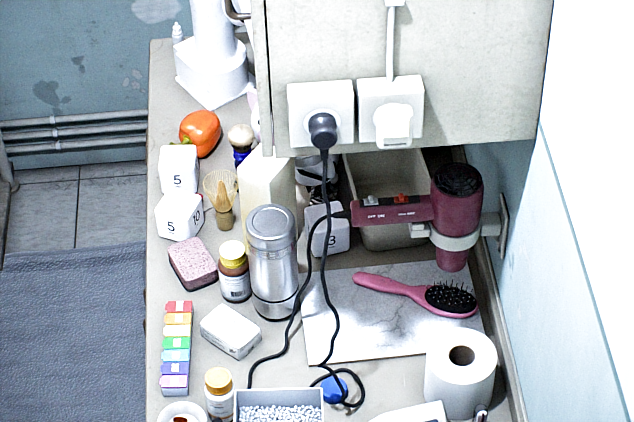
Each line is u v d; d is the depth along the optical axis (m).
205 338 2.087
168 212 2.205
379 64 1.596
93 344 3.188
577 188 1.514
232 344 2.039
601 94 1.373
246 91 2.525
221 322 2.072
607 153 1.368
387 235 2.186
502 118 1.682
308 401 1.856
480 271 2.162
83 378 3.111
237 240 2.247
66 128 3.541
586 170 1.465
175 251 2.189
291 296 2.074
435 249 2.222
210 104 2.498
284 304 2.077
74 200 3.564
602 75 1.362
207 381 1.915
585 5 1.406
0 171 3.541
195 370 2.045
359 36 1.561
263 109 1.635
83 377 3.113
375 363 2.049
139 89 3.486
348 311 2.118
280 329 2.103
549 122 1.635
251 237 1.971
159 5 3.288
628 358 1.339
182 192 2.239
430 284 2.156
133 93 3.494
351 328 2.092
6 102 3.471
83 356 3.160
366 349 2.061
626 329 1.341
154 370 2.046
